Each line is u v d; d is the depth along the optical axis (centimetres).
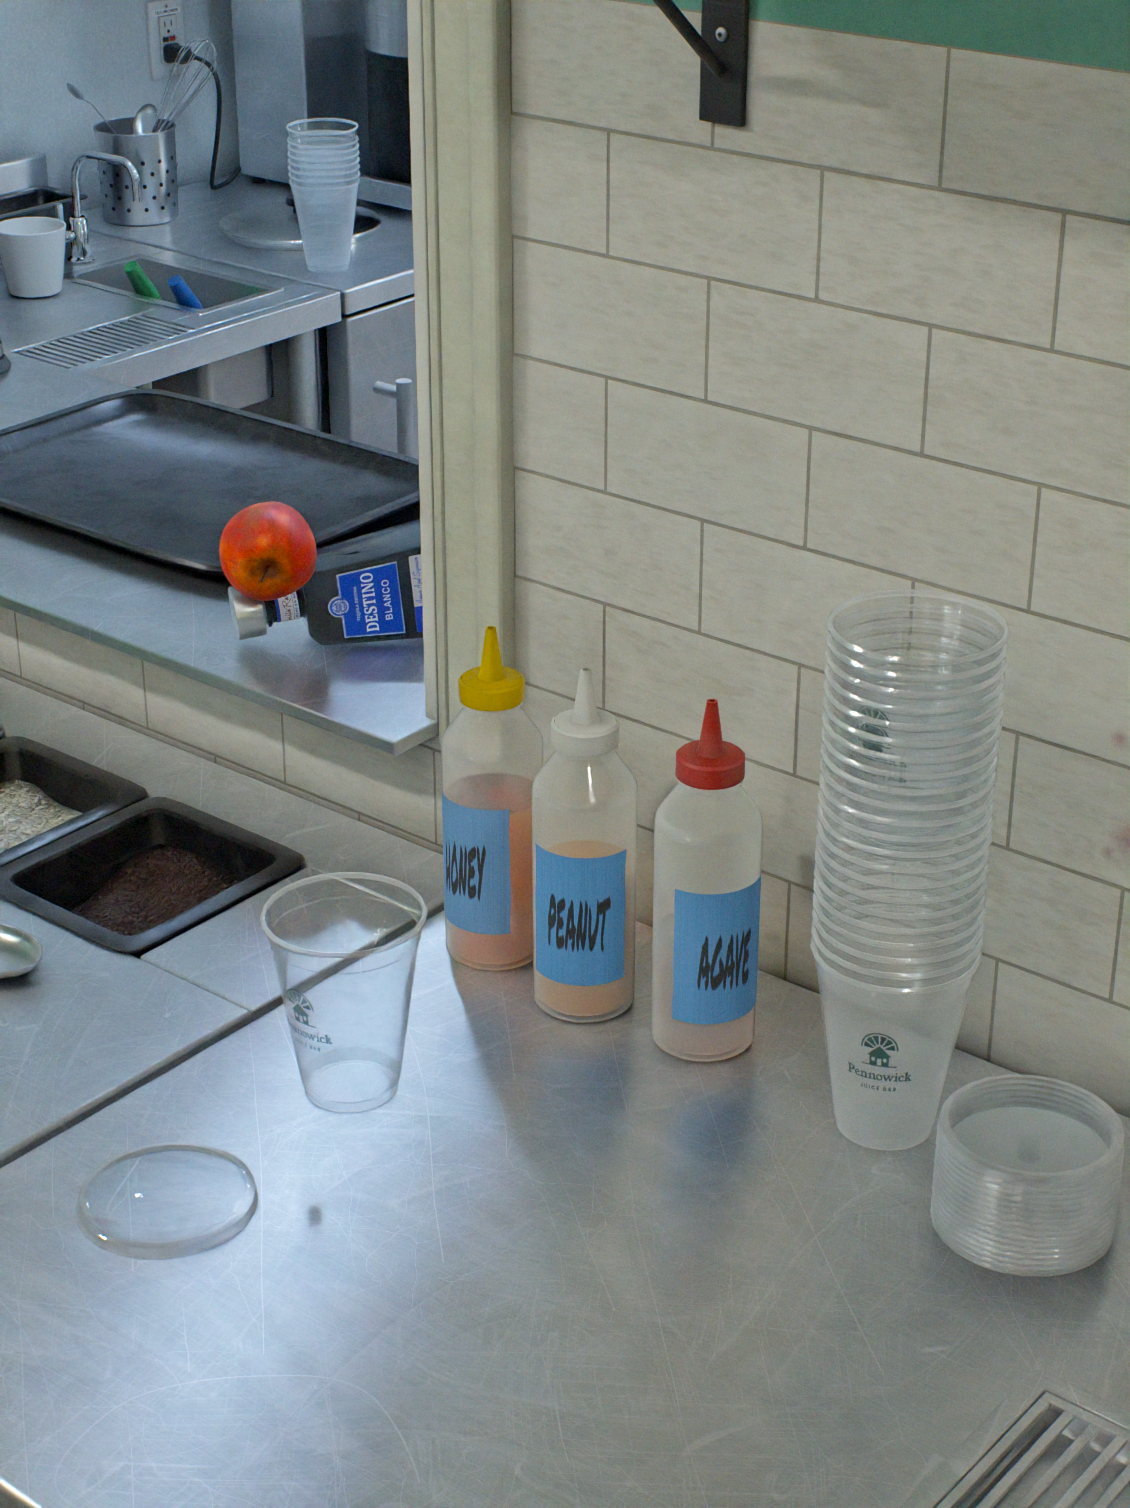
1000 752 146.3
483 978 162.6
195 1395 126.5
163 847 185.6
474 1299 133.3
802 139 140.4
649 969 163.7
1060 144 130.5
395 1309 132.6
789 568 151.5
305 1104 149.7
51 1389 126.8
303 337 336.9
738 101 141.6
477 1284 134.5
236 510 212.5
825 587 150.3
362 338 341.3
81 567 201.5
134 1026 159.2
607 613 162.3
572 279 154.5
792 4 137.8
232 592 185.4
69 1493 120.2
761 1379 127.7
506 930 162.0
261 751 189.8
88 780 190.3
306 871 177.5
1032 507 139.2
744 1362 128.9
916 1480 121.1
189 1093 150.7
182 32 381.7
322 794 187.0
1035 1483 120.4
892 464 144.1
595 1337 130.6
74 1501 119.7
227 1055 154.4
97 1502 119.6
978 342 137.7
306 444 225.2
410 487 217.4
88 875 182.1
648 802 165.8
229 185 388.5
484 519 164.1
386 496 215.6
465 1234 138.4
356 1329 131.1
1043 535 139.4
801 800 157.3
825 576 150.0
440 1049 155.1
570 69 149.0
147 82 379.7
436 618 172.5
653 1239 138.0
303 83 375.7
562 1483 120.9
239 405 337.2
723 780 146.6
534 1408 125.7
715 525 154.0
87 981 164.1
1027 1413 122.1
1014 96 131.2
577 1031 157.0
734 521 153.0
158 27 377.7
